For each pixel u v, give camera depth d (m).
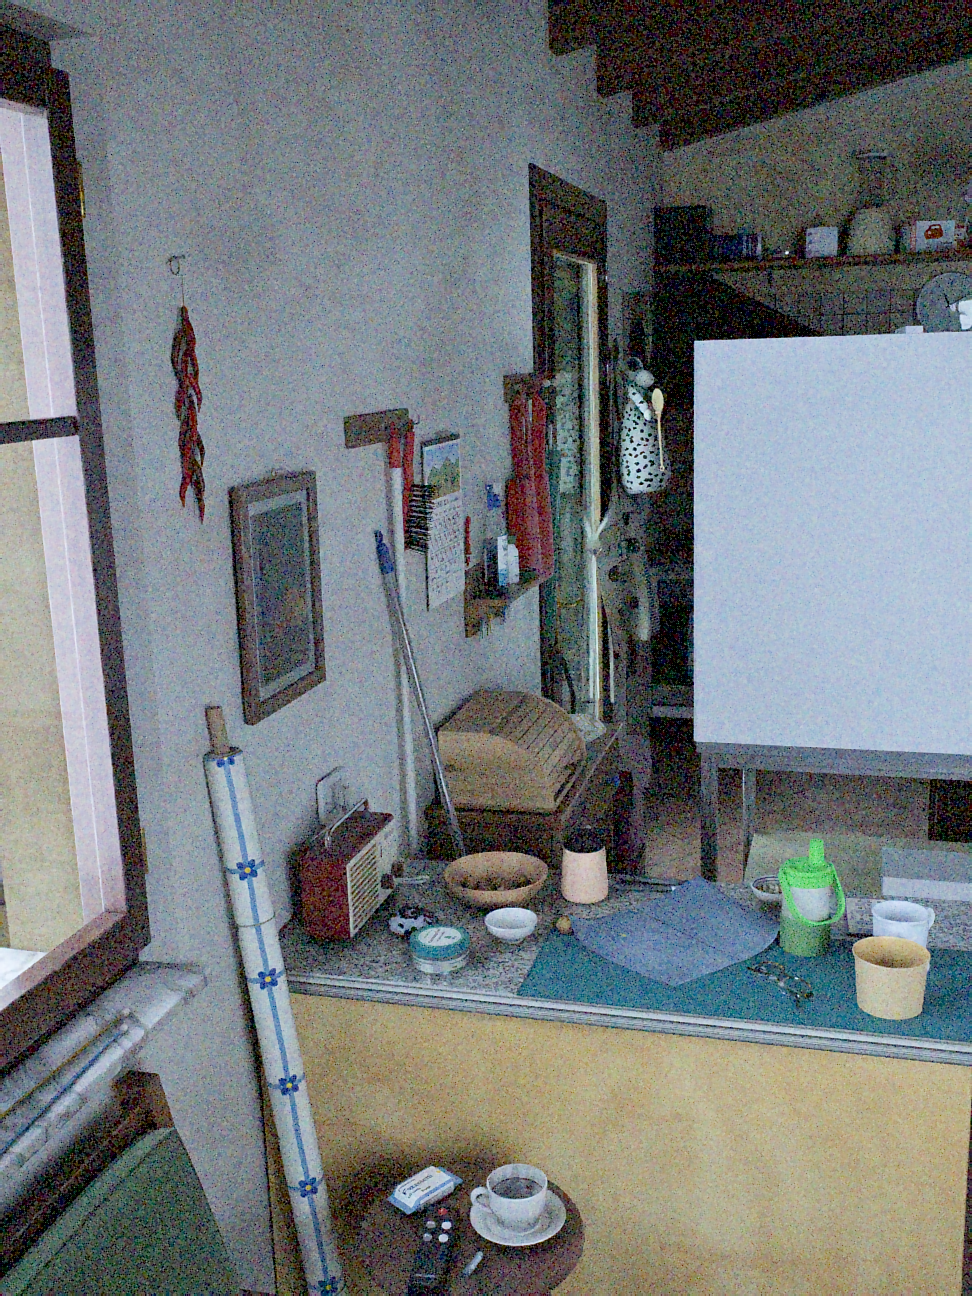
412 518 2.904
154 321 1.830
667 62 4.611
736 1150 1.996
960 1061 1.849
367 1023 2.124
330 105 2.401
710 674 3.119
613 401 5.178
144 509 1.819
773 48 5.199
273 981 2.042
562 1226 1.910
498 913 2.237
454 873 2.405
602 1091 2.036
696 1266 2.058
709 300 5.973
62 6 1.603
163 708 1.884
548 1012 2.009
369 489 2.646
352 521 2.563
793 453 2.956
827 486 2.952
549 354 4.034
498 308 3.530
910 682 2.997
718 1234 2.036
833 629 3.018
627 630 5.103
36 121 1.628
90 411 1.726
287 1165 2.103
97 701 1.789
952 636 2.950
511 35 3.578
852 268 6.113
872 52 5.169
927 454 2.880
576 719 3.642
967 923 2.209
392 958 2.152
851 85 5.835
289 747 2.308
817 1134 1.954
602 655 5.025
